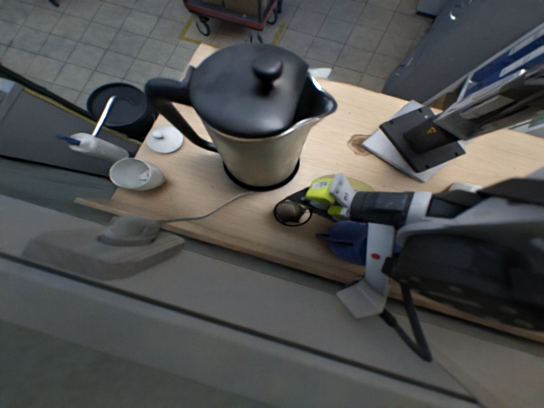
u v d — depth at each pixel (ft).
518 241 0.248
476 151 1.122
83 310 0.271
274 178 0.846
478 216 0.260
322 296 0.518
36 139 1.954
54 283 0.278
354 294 0.393
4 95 1.620
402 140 1.053
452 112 0.771
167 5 4.362
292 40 4.304
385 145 1.081
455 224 0.276
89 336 0.268
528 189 0.231
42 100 1.855
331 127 1.132
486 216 0.251
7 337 0.251
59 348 0.257
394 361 0.321
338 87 1.148
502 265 0.244
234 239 0.995
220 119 0.390
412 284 0.327
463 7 2.463
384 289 0.425
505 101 0.612
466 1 2.466
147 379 0.250
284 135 0.425
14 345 0.244
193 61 1.160
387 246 0.457
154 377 0.255
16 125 1.773
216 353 0.267
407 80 3.273
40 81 4.243
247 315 0.329
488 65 2.491
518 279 0.221
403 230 0.390
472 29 2.314
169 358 0.266
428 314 0.882
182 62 4.270
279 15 4.344
